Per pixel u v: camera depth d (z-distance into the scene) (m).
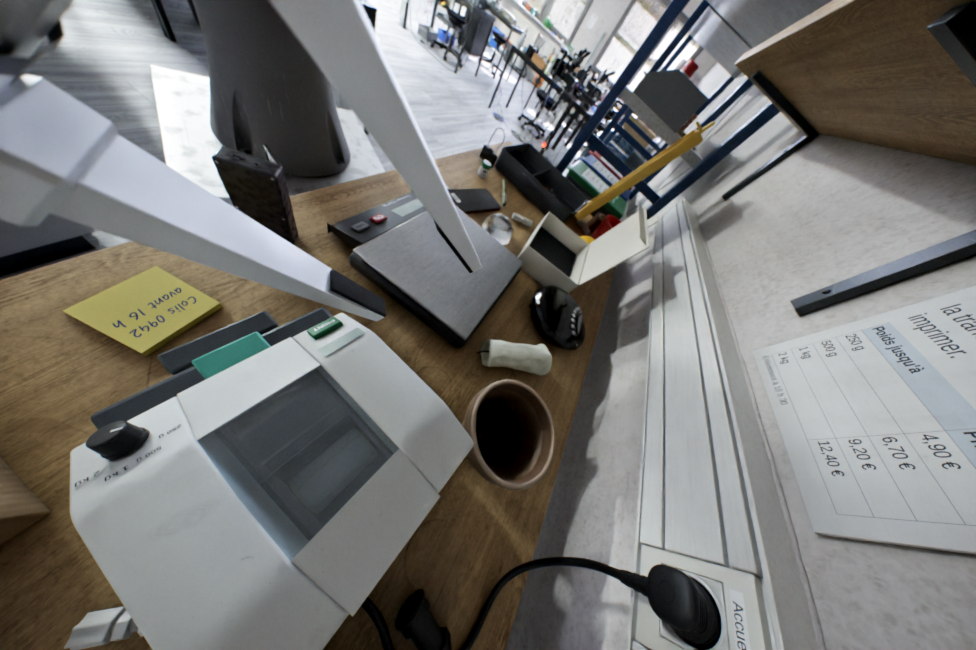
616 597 0.249
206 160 0.406
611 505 0.323
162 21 1.422
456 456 0.195
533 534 0.311
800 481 0.199
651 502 0.241
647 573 0.204
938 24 0.155
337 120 0.490
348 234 0.361
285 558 0.123
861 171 0.357
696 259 0.486
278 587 0.118
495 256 0.472
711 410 0.255
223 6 0.308
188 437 0.136
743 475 0.199
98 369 0.207
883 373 0.201
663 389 0.327
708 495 0.208
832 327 0.258
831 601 0.153
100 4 1.377
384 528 0.153
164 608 0.101
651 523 0.228
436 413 0.193
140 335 0.224
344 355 0.191
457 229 0.089
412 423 0.182
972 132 0.215
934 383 0.176
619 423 0.412
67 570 0.158
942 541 0.135
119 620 0.151
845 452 0.190
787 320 0.302
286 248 0.086
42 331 0.201
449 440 0.194
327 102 0.445
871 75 0.263
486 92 3.930
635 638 0.186
